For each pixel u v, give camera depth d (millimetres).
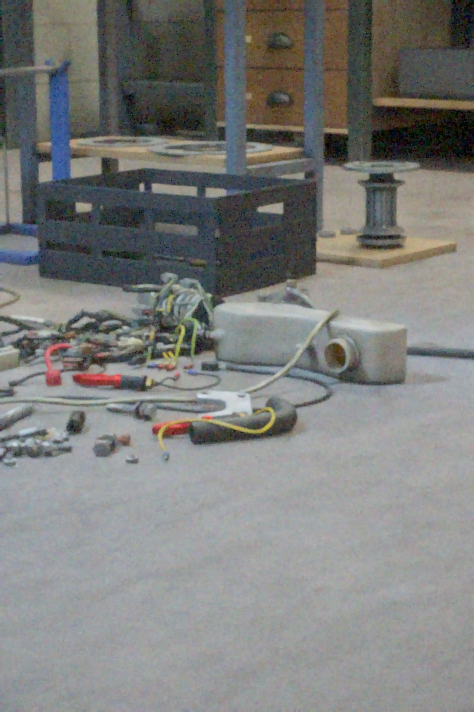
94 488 1603
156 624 1253
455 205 3749
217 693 1127
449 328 2360
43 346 2174
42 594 1318
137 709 1103
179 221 2993
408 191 4027
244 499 1563
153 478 1634
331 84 4576
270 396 1967
